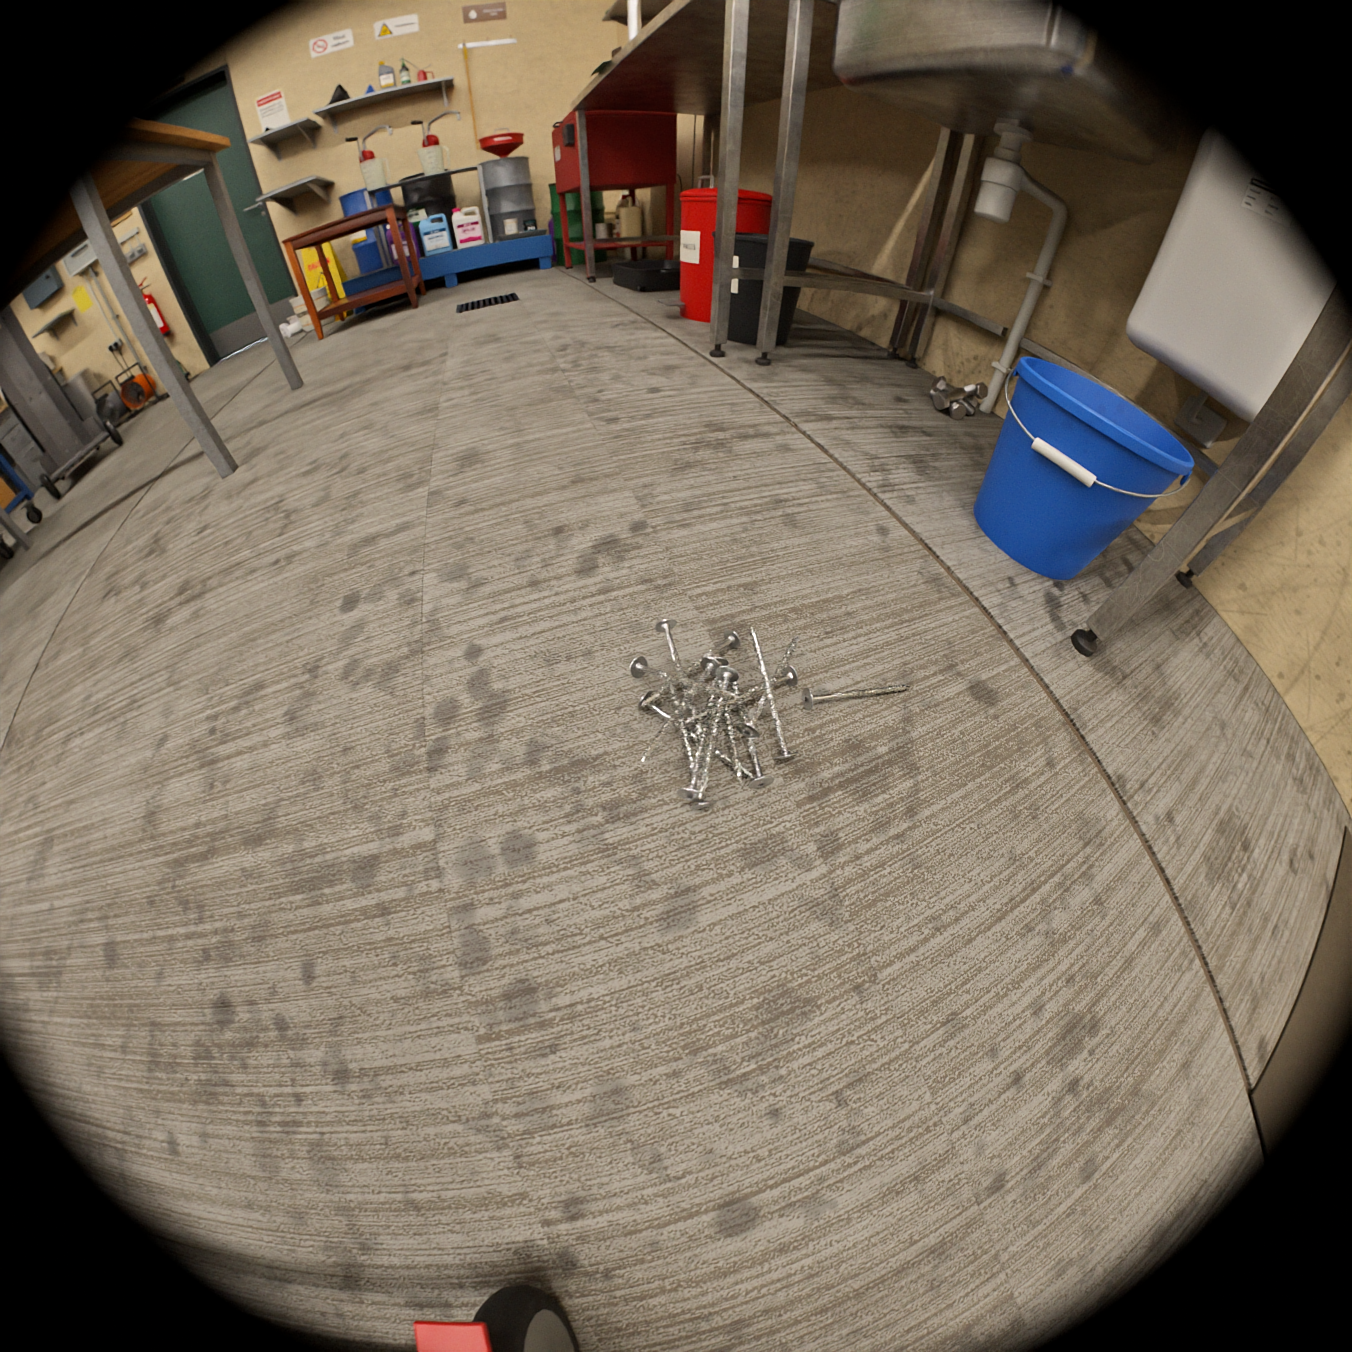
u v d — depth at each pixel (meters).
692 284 1.105
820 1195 0.178
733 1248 0.157
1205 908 0.251
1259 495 0.354
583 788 0.357
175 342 1.758
